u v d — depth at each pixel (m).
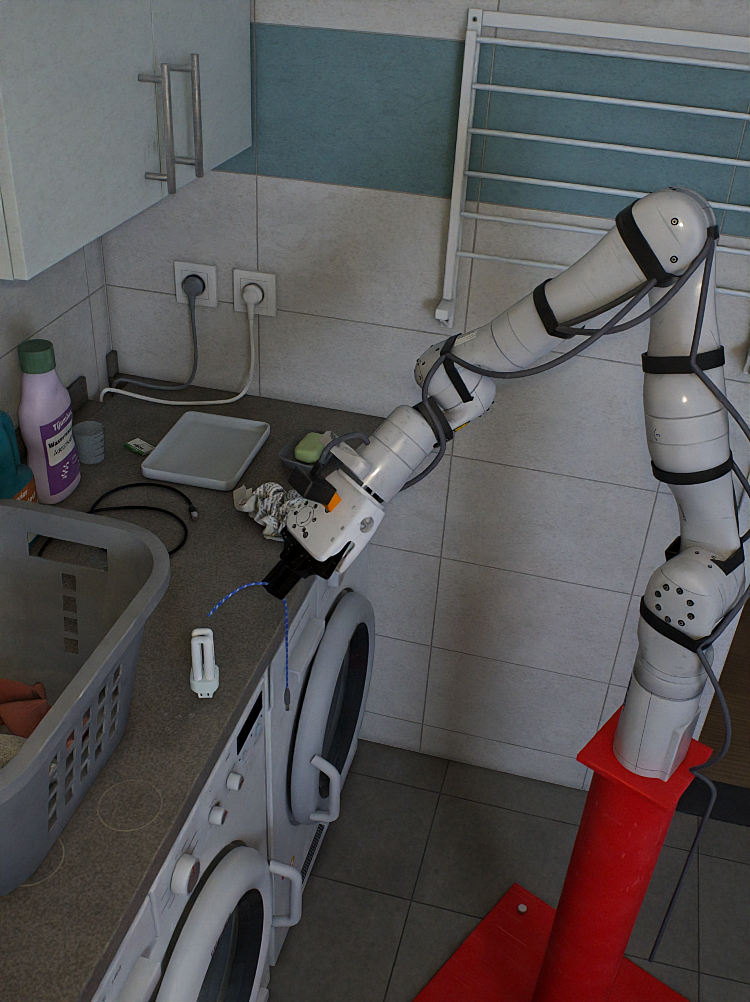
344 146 1.632
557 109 1.513
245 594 1.414
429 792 2.265
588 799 1.371
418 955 1.915
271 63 1.589
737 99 1.438
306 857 1.973
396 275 1.731
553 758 2.260
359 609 1.799
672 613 1.131
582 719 2.173
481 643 2.131
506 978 1.869
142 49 1.236
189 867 1.150
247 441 1.780
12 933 0.946
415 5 1.485
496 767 2.325
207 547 1.505
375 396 1.873
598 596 1.985
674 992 1.856
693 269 0.968
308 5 1.525
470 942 1.931
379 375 1.847
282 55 1.578
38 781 0.922
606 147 1.496
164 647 1.310
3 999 0.889
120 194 1.255
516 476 1.886
